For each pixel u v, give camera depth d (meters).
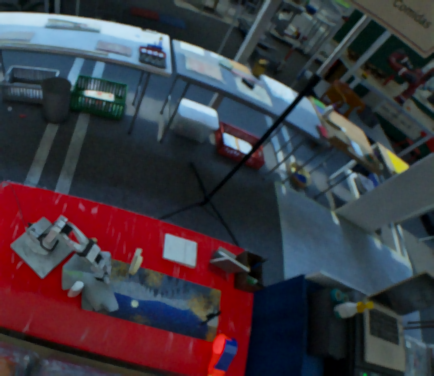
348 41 0.369
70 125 2.105
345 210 1.623
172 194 1.854
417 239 1.553
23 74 2.388
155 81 2.302
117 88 2.261
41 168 1.970
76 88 2.160
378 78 1.413
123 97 2.160
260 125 2.101
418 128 1.650
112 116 2.088
